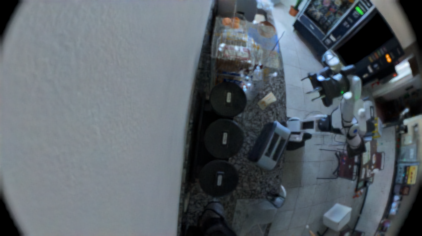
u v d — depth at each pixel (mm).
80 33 50
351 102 389
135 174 158
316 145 1773
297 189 1641
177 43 269
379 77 1181
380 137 1418
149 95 186
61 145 50
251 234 750
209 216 616
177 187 461
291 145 1612
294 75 2002
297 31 2049
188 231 691
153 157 224
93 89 79
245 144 889
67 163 54
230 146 555
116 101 112
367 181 890
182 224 517
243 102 591
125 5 83
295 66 2041
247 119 922
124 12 86
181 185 502
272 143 770
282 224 1523
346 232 960
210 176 531
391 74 805
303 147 1770
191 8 309
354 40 1068
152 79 187
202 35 618
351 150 541
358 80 316
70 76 54
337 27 1219
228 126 571
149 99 188
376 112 1919
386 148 1154
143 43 139
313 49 2157
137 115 159
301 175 1686
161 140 262
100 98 89
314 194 1608
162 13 161
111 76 98
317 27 1584
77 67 58
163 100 249
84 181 68
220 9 965
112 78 100
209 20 665
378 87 1672
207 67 995
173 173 386
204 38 634
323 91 408
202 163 852
